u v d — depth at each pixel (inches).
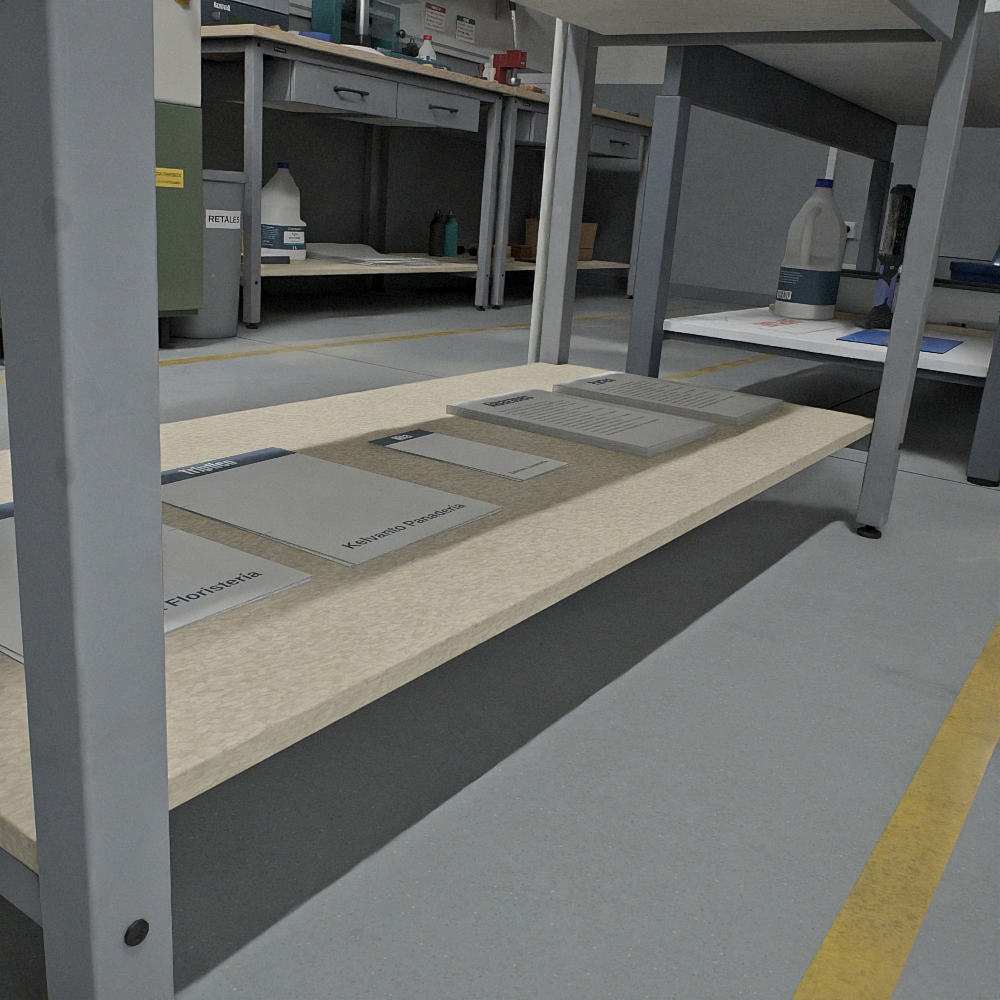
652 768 33.75
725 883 28.18
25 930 24.35
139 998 17.12
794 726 37.31
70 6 12.31
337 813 29.98
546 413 51.91
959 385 126.15
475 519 35.33
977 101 111.20
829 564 55.48
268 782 31.25
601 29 54.91
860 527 61.57
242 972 23.63
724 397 60.59
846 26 48.51
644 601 48.16
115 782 15.65
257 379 94.48
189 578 28.05
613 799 31.80
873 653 44.27
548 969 24.49
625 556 33.95
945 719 38.68
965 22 52.45
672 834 30.24
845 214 202.41
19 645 23.36
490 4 195.25
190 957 23.95
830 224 99.91
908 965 25.51
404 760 33.07
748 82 94.93
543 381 63.93
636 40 56.26
